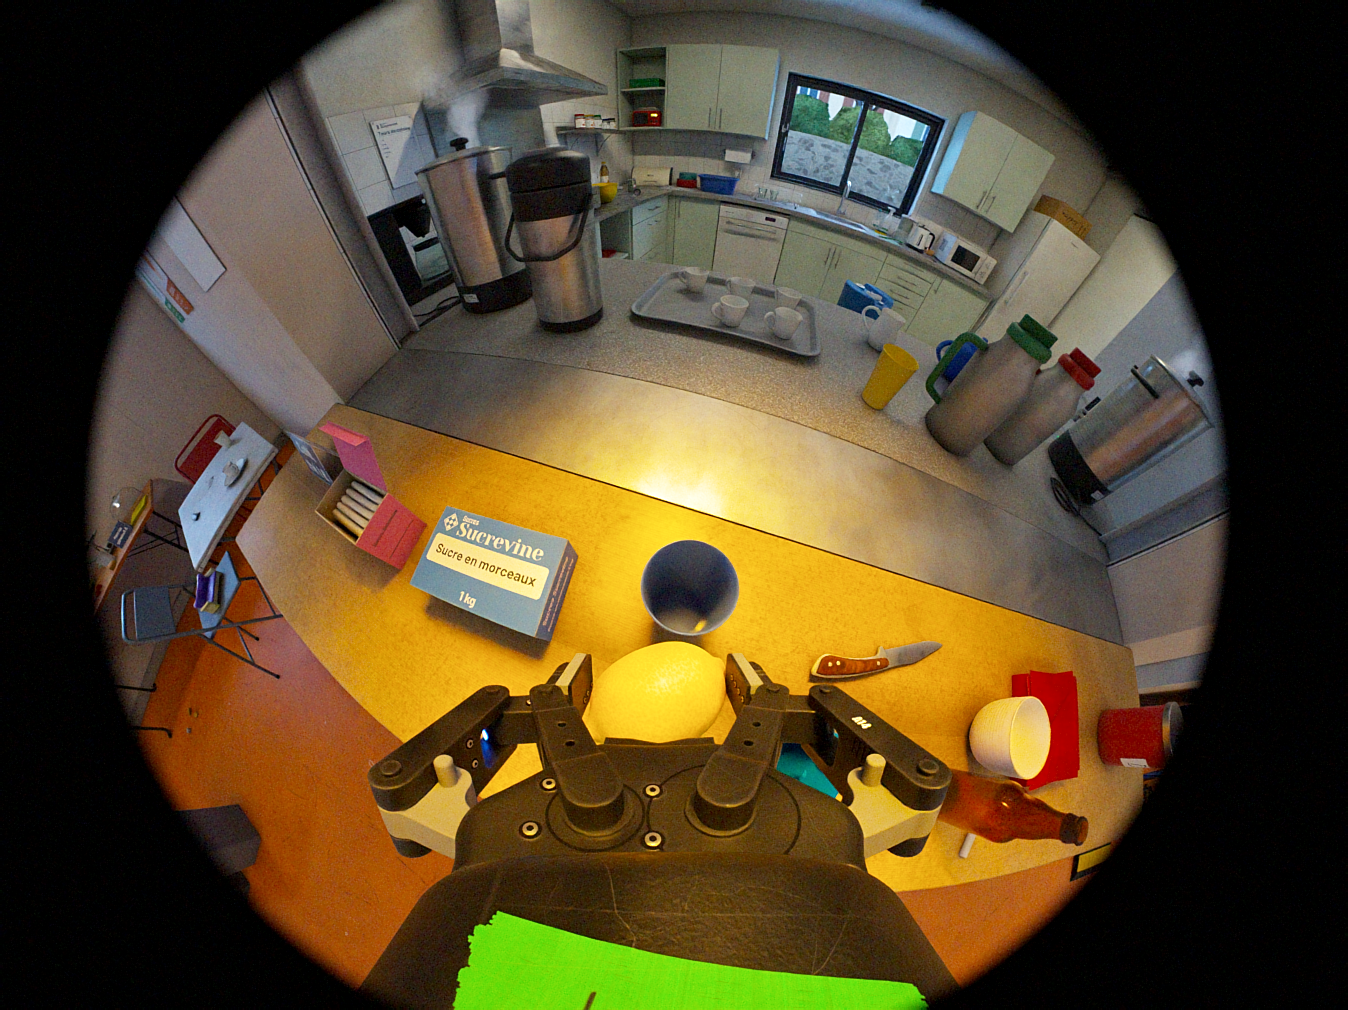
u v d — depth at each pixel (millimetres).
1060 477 466
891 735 58
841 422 485
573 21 647
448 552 302
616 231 1729
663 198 1896
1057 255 897
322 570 328
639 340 581
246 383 853
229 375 919
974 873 133
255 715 719
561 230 405
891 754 51
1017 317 1445
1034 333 256
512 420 469
